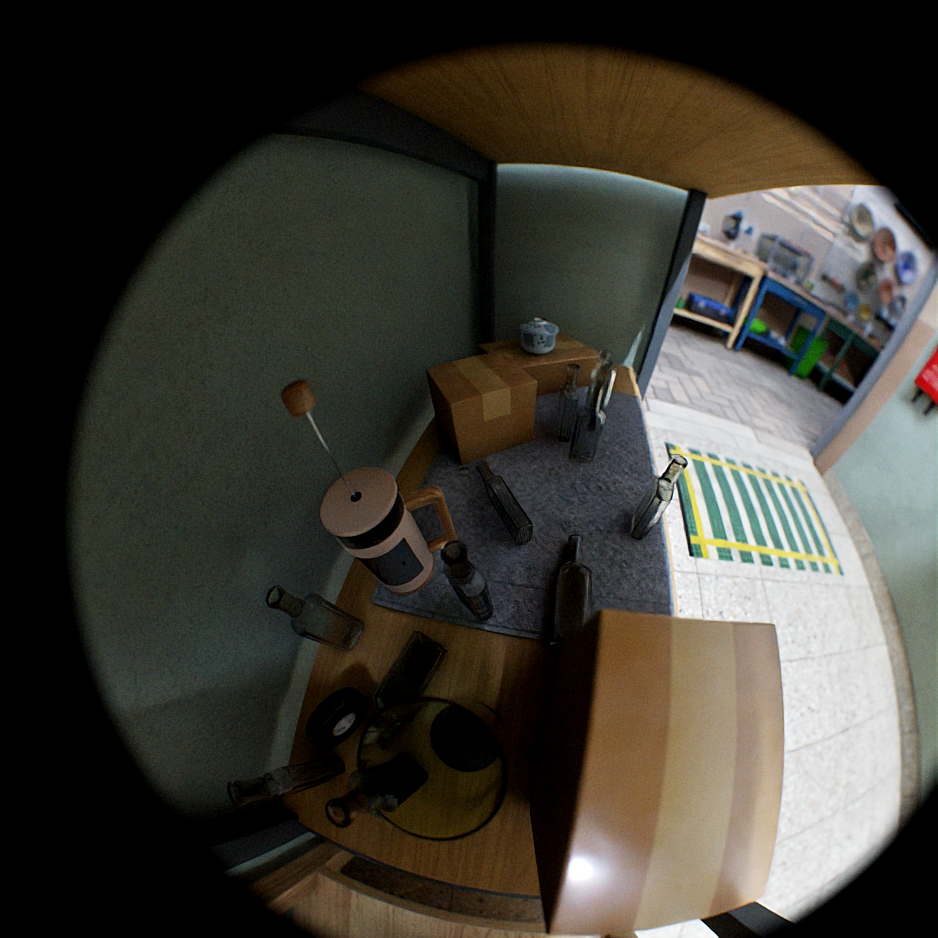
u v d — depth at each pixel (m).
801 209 0.926
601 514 0.440
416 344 0.471
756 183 0.183
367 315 0.309
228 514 0.173
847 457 0.857
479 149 0.266
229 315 0.118
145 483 0.083
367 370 0.354
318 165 0.099
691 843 0.074
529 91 0.091
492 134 0.204
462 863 0.157
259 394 0.184
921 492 0.463
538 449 0.516
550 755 0.187
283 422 0.227
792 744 0.399
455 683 0.286
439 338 0.559
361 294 0.278
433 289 0.459
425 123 0.136
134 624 0.067
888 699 0.399
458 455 0.459
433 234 0.372
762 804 0.081
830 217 0.828
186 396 0.105
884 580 0.603
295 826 0.133
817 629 0.581
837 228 0.872
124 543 0.066
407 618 0.325
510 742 0.252
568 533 0.415
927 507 0.434
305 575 0.295
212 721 0.120
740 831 0.073
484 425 0.436
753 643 0.143
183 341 0.085
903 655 0.429
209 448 0.141
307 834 0.182
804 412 1.518
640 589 0.370
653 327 0.678
